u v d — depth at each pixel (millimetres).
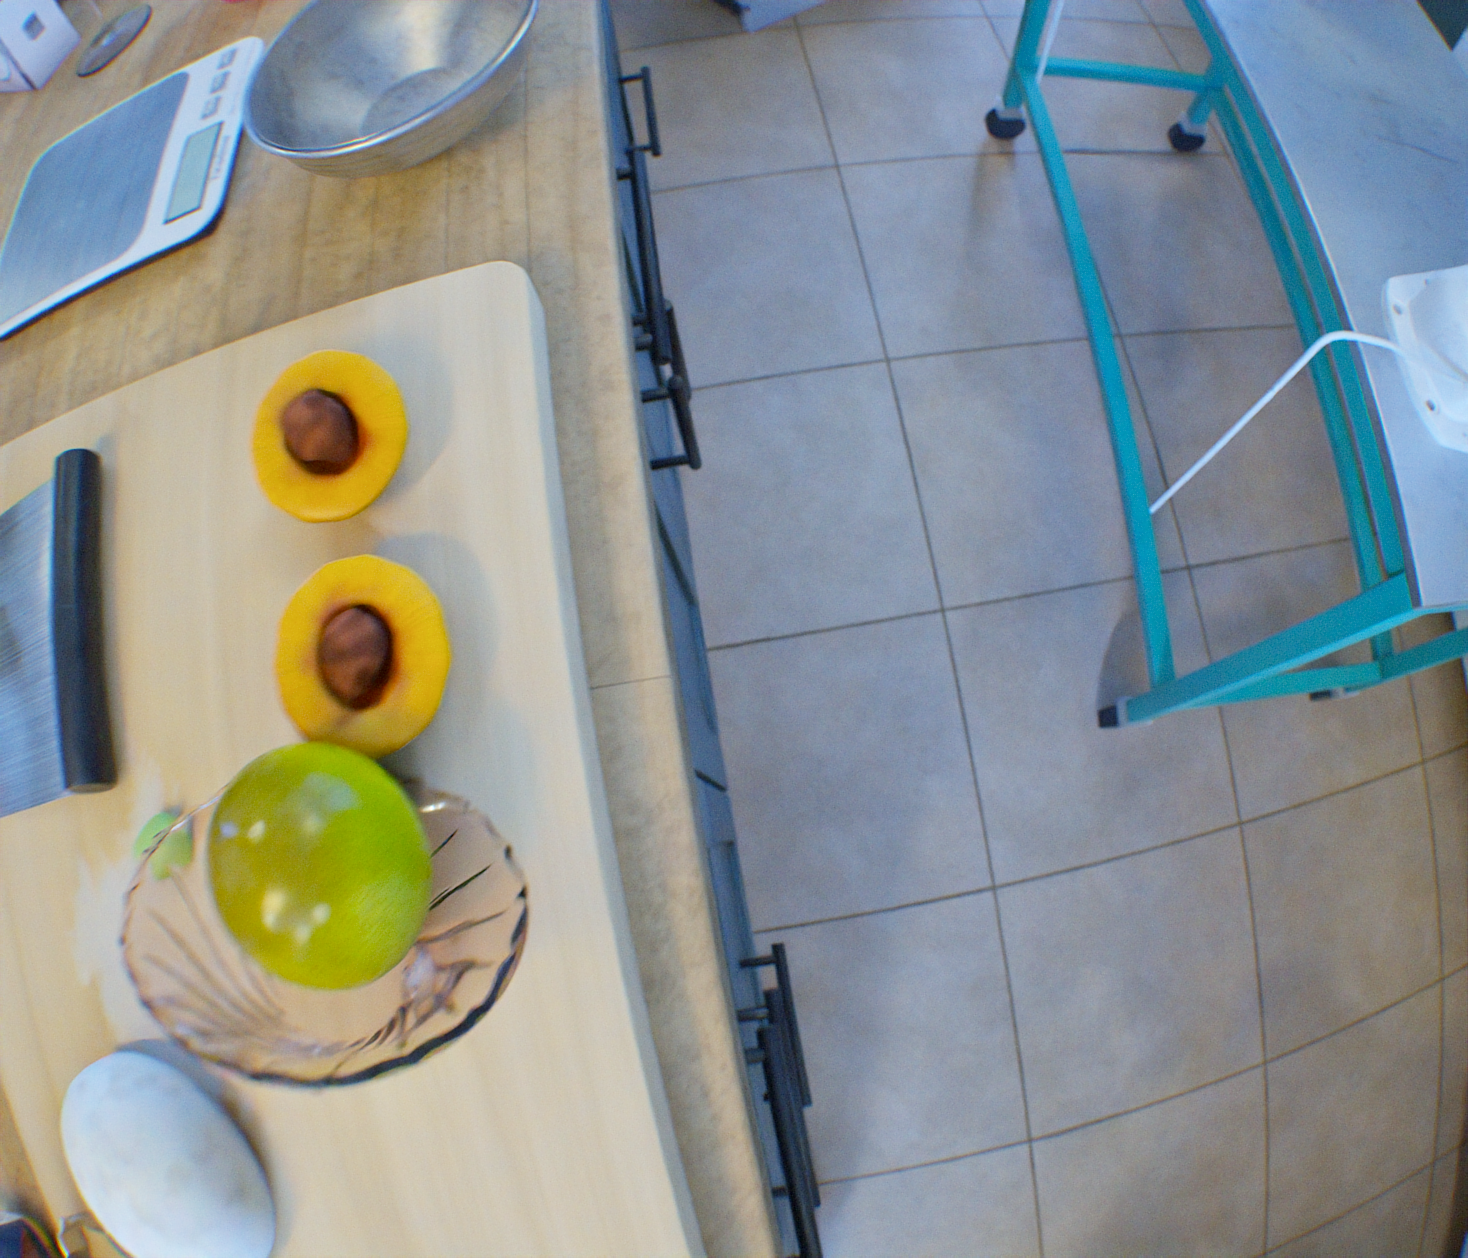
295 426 309
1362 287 589
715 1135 324
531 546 340
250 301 403
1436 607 548
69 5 506
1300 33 656
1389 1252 1043
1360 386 590
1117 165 1471
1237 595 1304
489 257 403
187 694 329
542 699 328
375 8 402
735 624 1302
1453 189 619
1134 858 1227
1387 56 658
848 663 1289
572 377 389
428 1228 284
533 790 321
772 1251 313
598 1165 292
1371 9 678
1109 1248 1094
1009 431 1359
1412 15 683
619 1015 305
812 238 1432
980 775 1255
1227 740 1259
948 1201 1124
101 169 409
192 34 462
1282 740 1257
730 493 1341
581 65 430
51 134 453
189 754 324
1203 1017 1173
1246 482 1342
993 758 1260
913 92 1504
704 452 1355
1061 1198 1119
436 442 349
